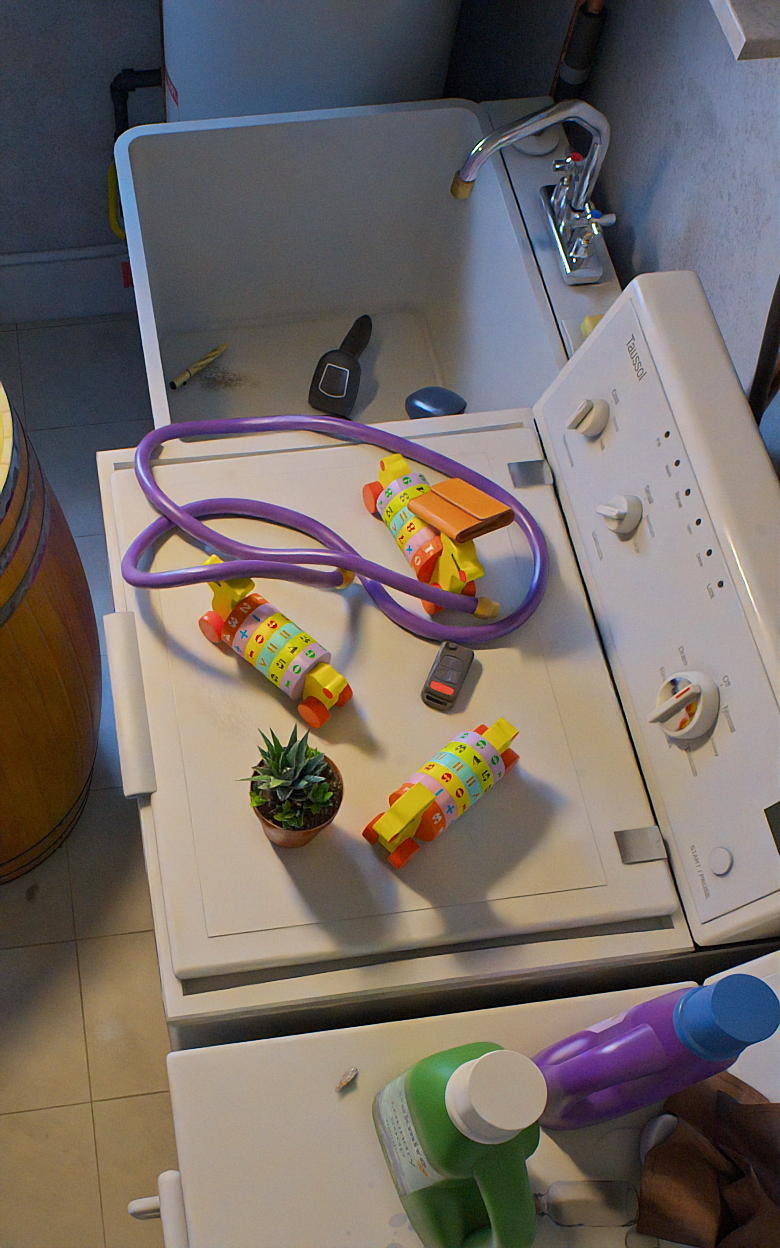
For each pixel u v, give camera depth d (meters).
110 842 2.046
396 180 1.604
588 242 1.366
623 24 1.430
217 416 1.725
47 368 2.453
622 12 1.429
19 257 2.348
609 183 1.520
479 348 1.588
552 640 1.134
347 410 1.702
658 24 1.348
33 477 1.320
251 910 1.024
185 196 1.581
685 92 1.308
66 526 1.489
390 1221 0.939
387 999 1.049
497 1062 0.728
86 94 2.056
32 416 2.404
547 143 1.481
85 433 2.388
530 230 1.434
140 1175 1.832
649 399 1.078
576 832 1.056
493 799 1.067
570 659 1.126
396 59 1.559
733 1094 0.975
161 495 1.152
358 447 1.221
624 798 1.070
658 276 1.096
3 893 2.008
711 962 1.101
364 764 1.079
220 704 1.102
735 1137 0.959
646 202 1.429
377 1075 0.983
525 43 1.733
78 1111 1.869
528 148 1.479
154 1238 1.797
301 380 1.752
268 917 1.022
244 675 1.114
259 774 0.991
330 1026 1.140
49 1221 1.805
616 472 1.123
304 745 0.959
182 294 1.729
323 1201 0.944
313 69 1.542
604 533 1.141
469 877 1.038
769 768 0.946
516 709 1.103
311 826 0.972
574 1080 0.857
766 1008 0.753
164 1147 1.849
